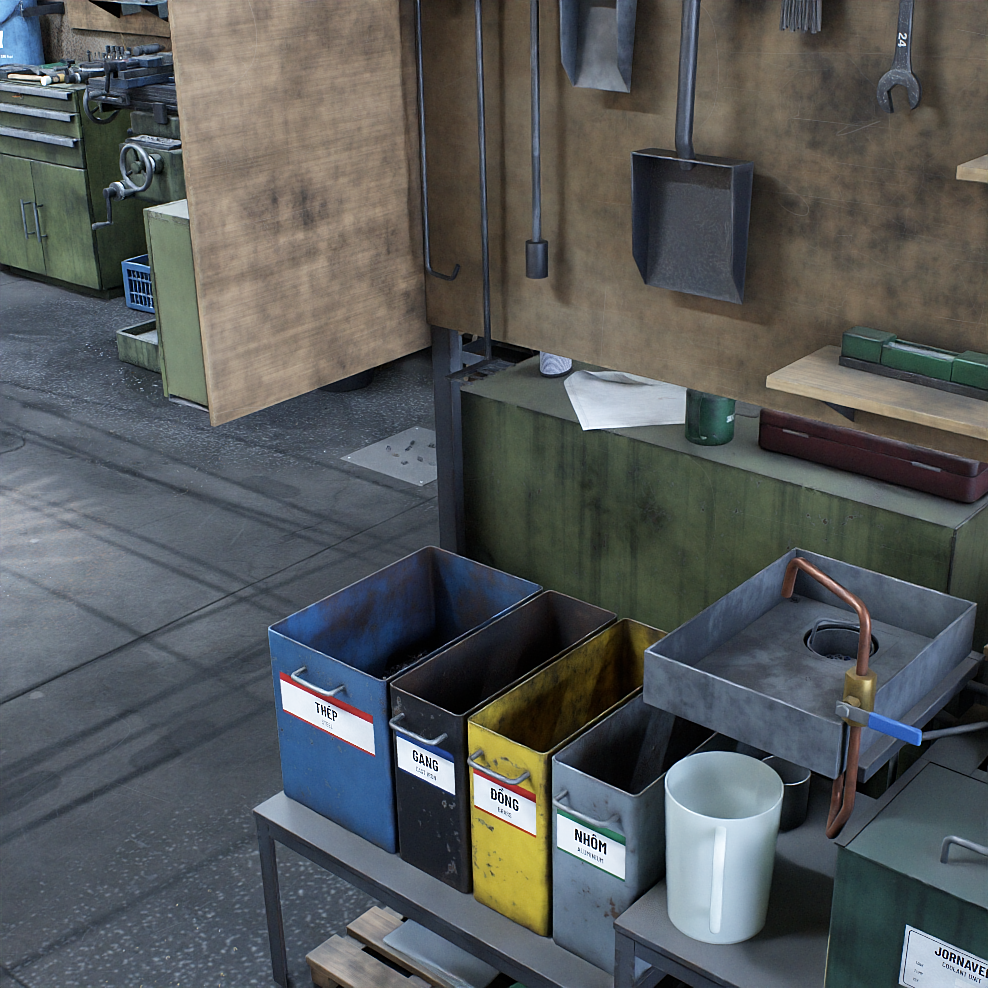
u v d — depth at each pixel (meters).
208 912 2.590
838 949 1.596
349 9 2.027
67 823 2.834
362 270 2.177
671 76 1.873
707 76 1.839
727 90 1.827
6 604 3.662
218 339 2.000
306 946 2.505
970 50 1.610
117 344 5.547
